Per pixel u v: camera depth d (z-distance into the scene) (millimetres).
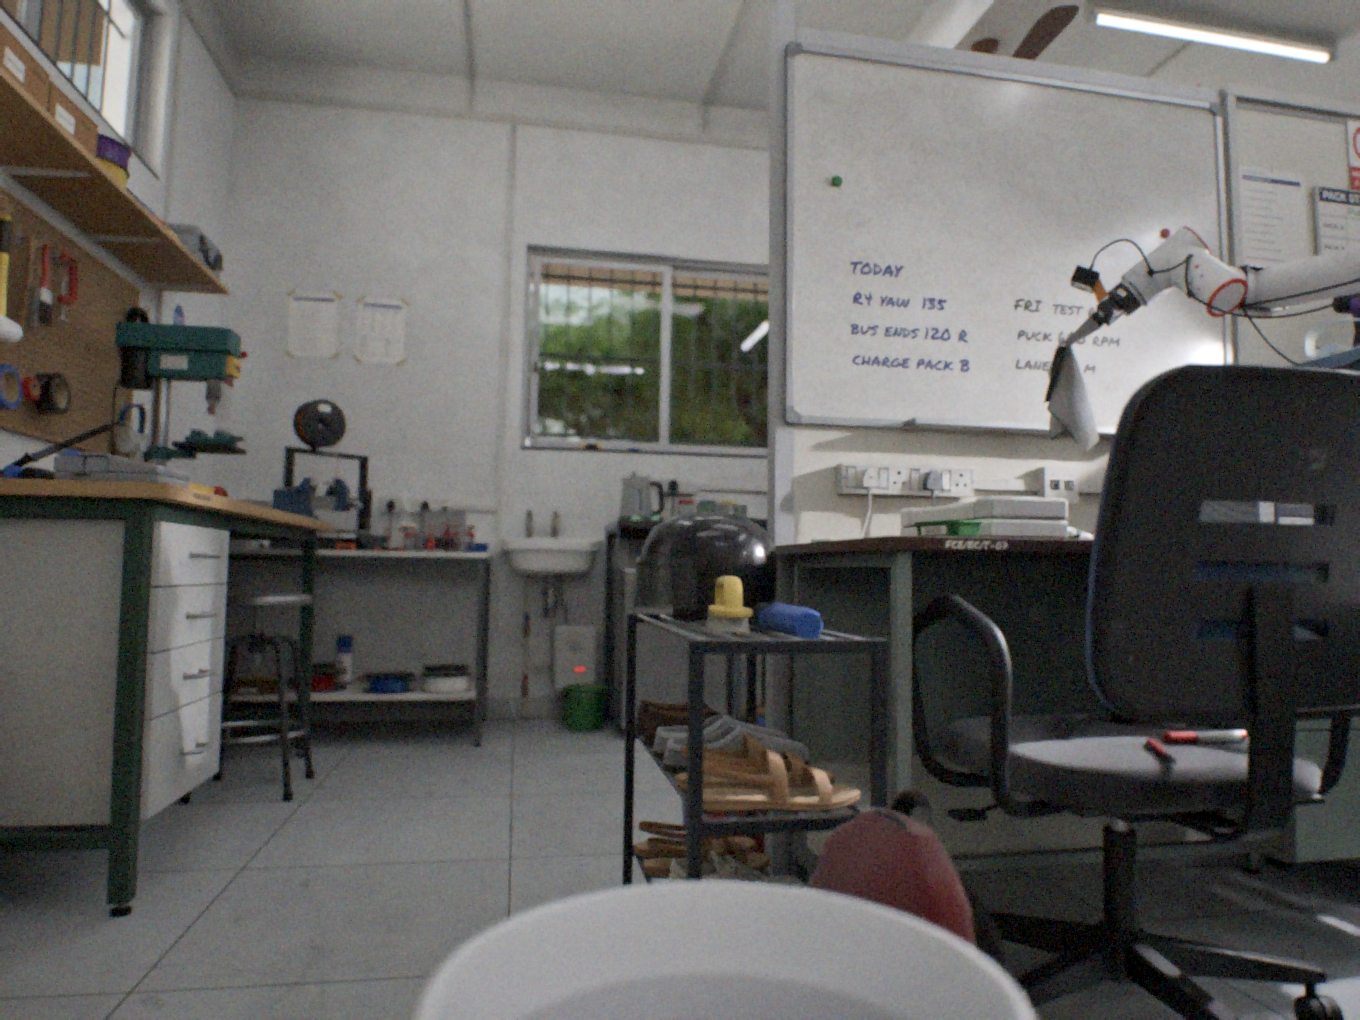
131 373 2682
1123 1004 1392
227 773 2869
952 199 2043
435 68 4119
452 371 4092
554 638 3951
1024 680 1942
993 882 1956
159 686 1785
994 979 558
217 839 2175
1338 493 1133
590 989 680
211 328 2722
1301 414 1086
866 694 1869
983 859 1741
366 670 3931
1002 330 2045
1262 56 3893
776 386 1940
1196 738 1303
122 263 2928
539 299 4259
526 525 4061
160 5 3177
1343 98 4215
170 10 3229
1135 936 1336
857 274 1984
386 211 4083
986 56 2099
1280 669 1101
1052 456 2064
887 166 2017
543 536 4121
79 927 1623
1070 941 1403
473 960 592
